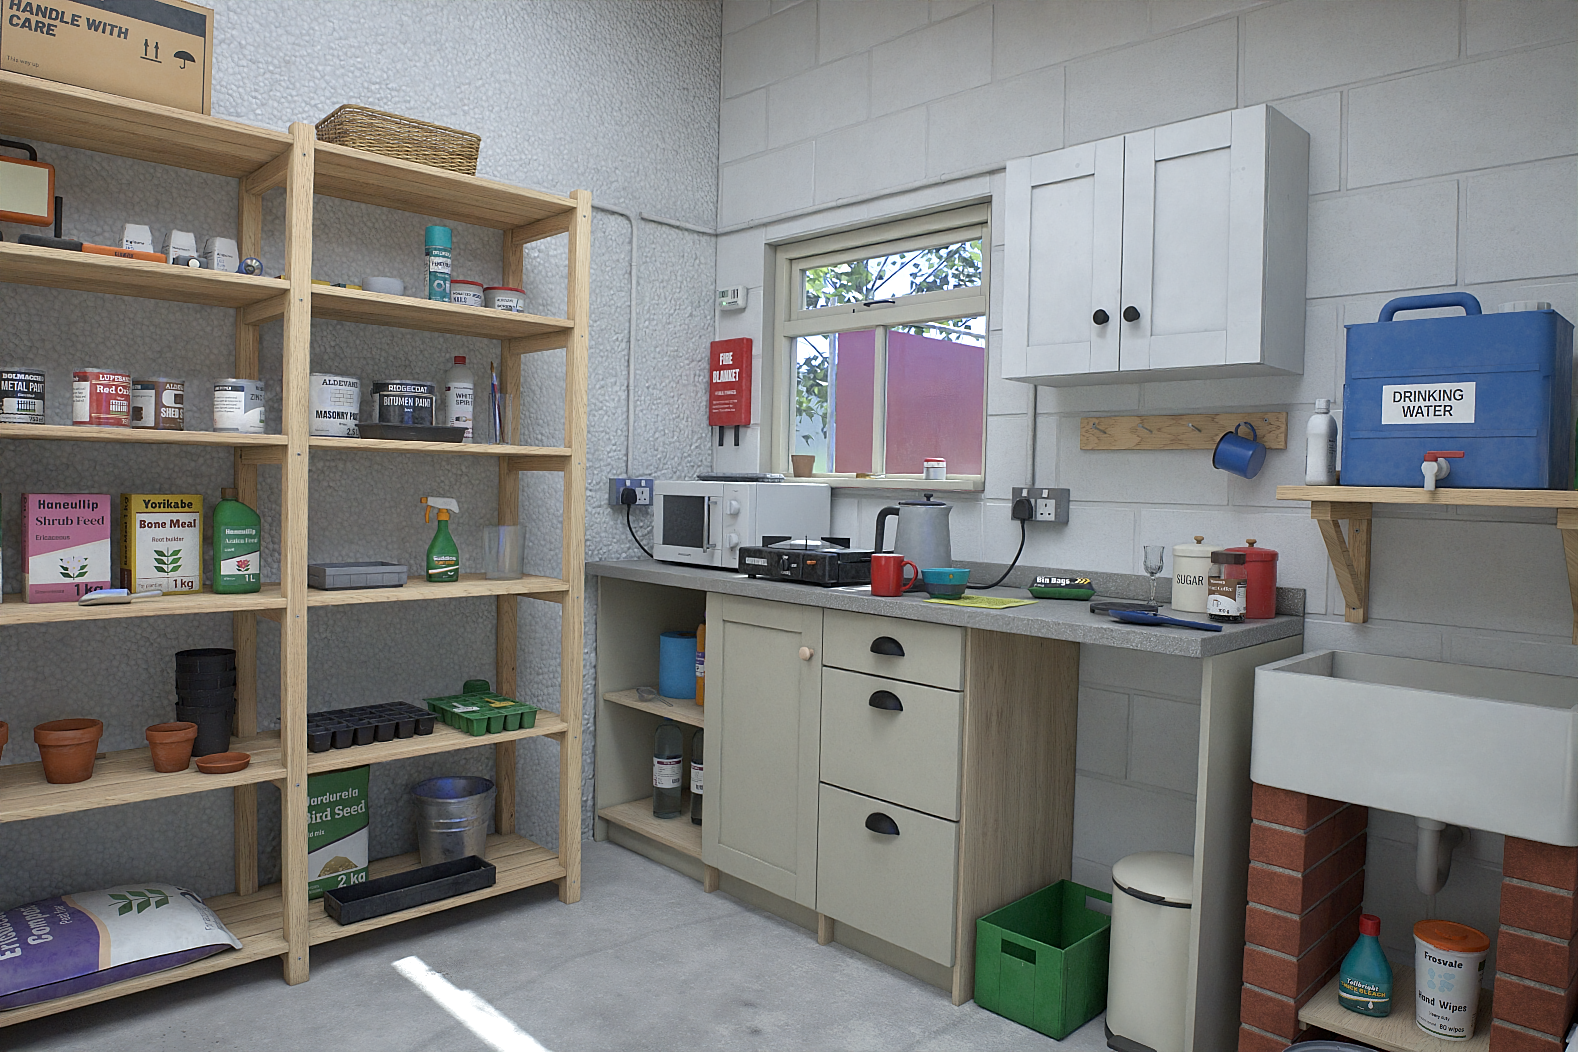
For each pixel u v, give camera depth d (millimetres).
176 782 2153
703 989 2359
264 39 2554
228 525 2318
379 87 2767
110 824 2382
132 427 2257
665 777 3212
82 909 2174
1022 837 2456
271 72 2570
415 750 2497
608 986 2360
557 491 3208
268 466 2609
